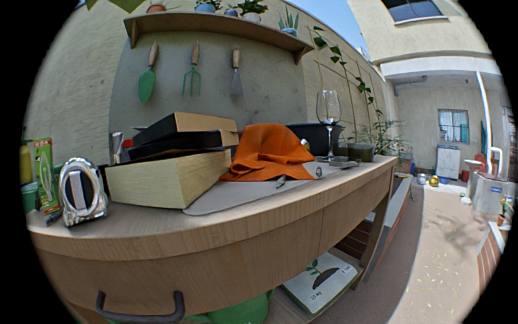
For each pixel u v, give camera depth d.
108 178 0.109
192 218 0.105
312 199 0.155
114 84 0.306
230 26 0.477
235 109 0.634
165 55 0.413
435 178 1.619
